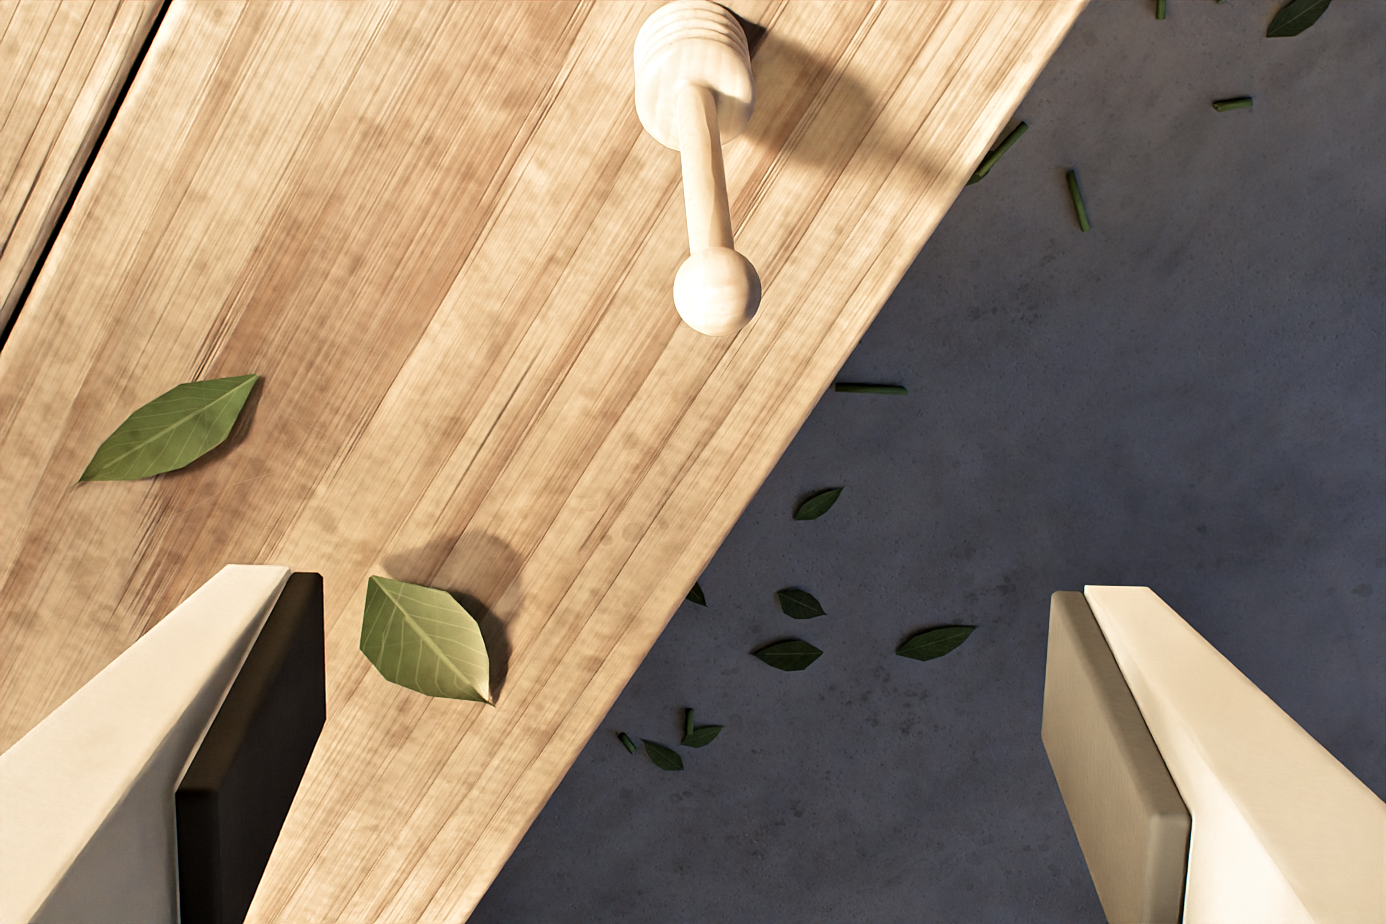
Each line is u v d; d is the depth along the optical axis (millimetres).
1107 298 1419
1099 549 1506
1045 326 1427
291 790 128
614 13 406
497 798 487
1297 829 96
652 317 434
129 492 450
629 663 471
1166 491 1486
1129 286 1416
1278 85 1356
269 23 405
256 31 406
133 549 456
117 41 406
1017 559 1508
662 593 463
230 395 438
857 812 1604
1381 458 1478
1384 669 1556
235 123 414
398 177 420
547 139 417
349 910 500
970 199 1386
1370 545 1509
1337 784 102
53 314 431
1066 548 1505
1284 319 1429
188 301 430
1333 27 1339
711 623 1526
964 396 1450
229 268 427
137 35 406
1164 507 1492
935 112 416
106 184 419
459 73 410
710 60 383
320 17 405
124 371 437
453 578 461
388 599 461
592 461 449
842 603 1521
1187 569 1515
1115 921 115
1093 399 1453
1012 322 1426
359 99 412
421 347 436
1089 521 1495
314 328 434
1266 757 106
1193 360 1441
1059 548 1505
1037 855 1625
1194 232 1399
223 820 109
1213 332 1432
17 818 94
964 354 1435
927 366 1439
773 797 1596
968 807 1604
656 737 1569
